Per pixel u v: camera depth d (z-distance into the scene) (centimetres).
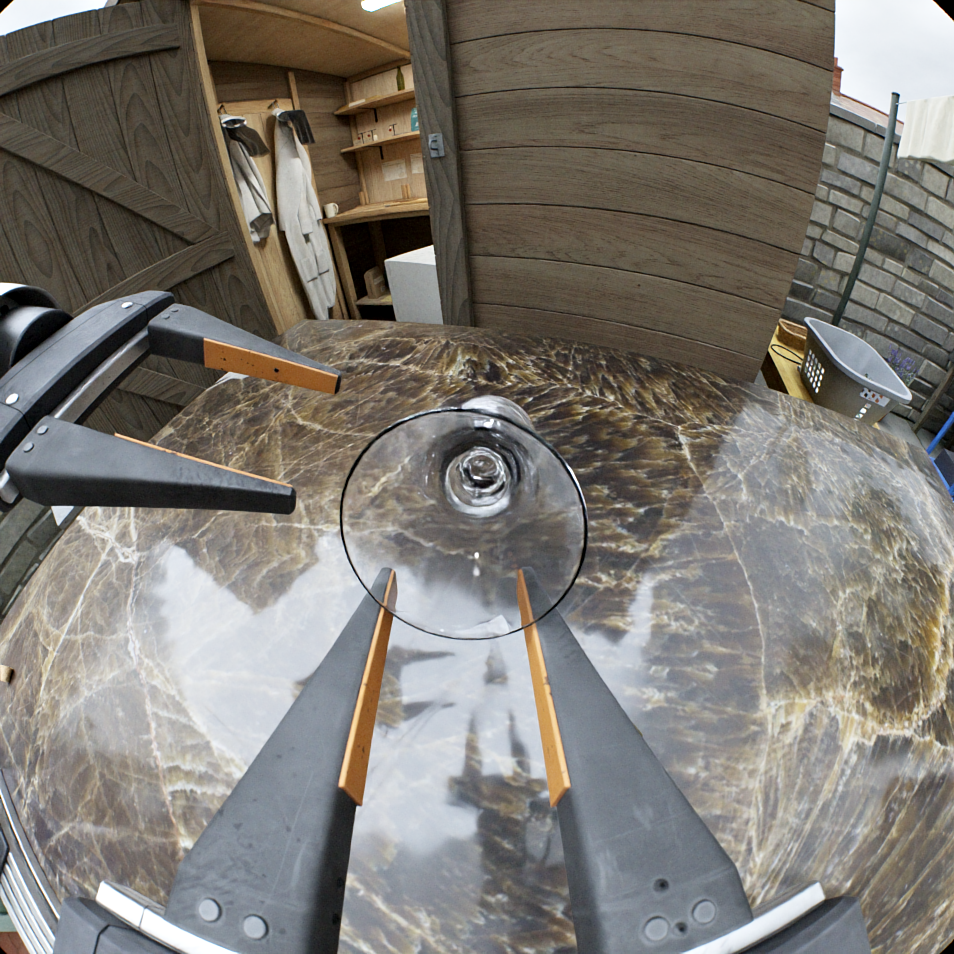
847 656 23.0
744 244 45.2
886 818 10.1
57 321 8.9
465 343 70.1
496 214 61.9
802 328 110.8
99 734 21.4
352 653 8.3
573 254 62.2
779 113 25.5
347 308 252.7
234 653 30.3
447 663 29.7
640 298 62.7
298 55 101.0
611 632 30.3
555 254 63.7
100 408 67.6
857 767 15.2
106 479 7.9
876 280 114.1
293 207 158.6
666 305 61.1
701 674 26.1
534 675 8.8
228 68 84.9
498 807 21.0
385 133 178.2
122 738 21.9
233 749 23.5
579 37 29.8
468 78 41.3
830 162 88.0
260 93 109.8
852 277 101.1
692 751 21.7
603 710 6.8
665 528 37.3
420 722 26.2
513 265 69.1
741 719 22.5
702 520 37.4
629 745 5.9
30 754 16.1
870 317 130.3
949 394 114.5
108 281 56.8
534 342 68.6
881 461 40.2
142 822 16.2
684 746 22.2
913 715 15.5
